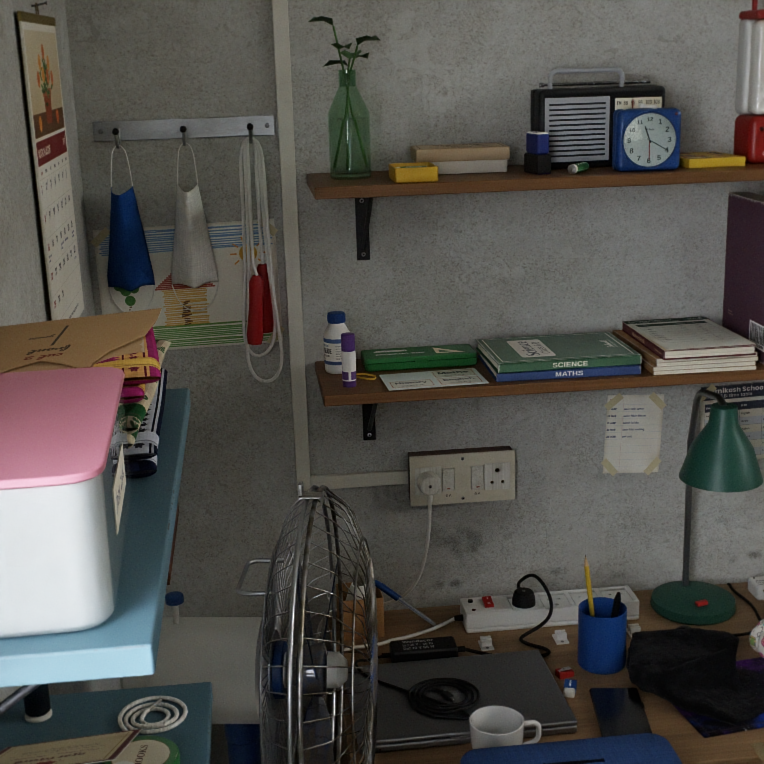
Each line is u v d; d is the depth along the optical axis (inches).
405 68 76.79
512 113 78.35
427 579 86.51
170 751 40.17
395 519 84.98
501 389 74.16
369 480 83.47
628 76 78.59
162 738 40.96
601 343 78.44
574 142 75.11
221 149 76.80
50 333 38.47
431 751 68.44
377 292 80.47
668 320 82.10
